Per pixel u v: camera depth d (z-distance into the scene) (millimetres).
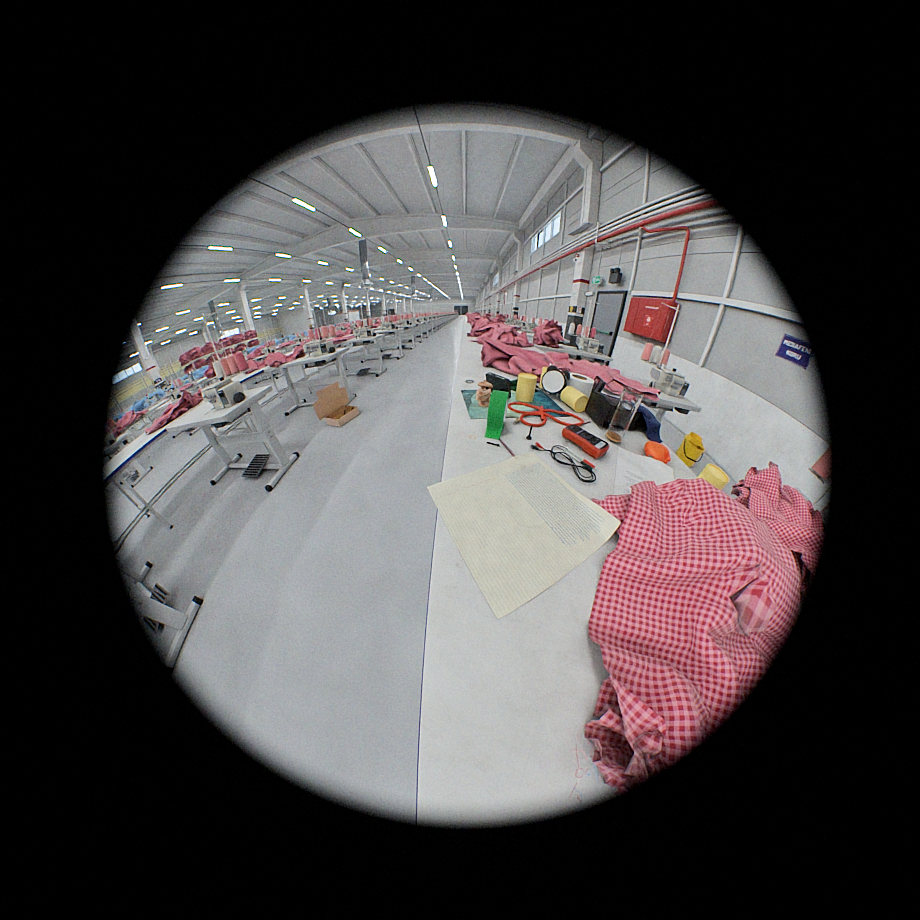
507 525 397
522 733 142
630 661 160
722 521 216
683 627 183
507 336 2153
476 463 541
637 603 247
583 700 164
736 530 184
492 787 89
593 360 2460
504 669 210
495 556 347
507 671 207
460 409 785
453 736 141
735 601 143
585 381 844
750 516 186
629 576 274
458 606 281
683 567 212
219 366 1011
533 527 393
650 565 251
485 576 318
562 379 848
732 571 162
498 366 1232
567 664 207
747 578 137
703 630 149
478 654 227
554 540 369
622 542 327
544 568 326
